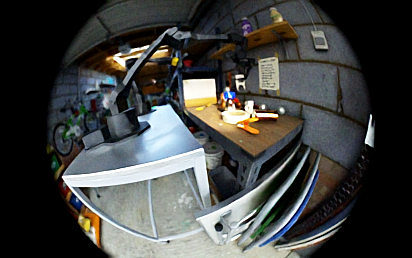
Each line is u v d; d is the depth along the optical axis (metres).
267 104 0.551
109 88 1.948
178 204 0.761
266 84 0.511
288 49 0.286
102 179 0.092
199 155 0.181
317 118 0.270
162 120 0.383
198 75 1.237
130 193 0.758
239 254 0.248
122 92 0.215
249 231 0.194
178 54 0.671
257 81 0.570
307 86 0.282
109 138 0.212
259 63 0.497
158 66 3.112
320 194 0.205
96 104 1.270
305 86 0.292
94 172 0.083
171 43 0.248
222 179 0.581
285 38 0.252
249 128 0.267
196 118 0.464
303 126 0.337
